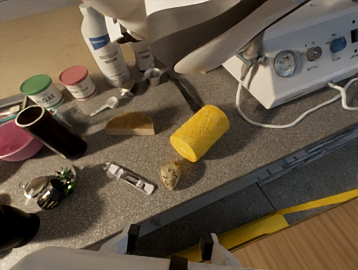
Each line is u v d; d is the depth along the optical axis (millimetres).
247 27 115
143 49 378
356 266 306
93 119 494
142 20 217
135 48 364
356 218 347
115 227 328
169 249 1018
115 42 289
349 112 436
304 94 457
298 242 332
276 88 407
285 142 402
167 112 486
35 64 547
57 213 352
